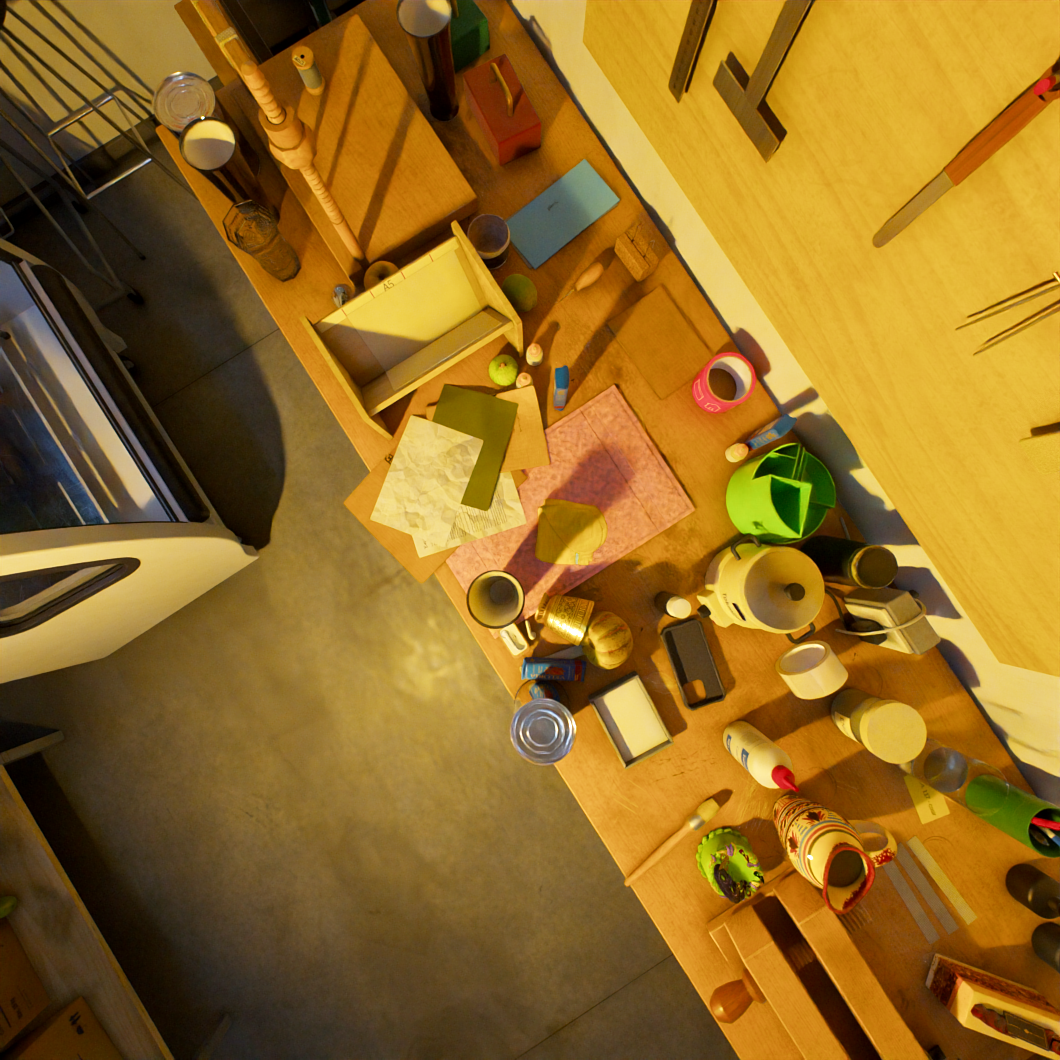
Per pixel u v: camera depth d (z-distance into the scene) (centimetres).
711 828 77.4
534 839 165.3
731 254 67.6
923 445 57.2
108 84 155.1
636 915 164.2
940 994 74.0
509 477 78.9
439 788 166.0
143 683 167.4
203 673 167.6
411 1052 162.5
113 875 164.9
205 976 163.5
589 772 77.8
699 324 80.7
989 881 77.1
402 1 67.8
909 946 76.7
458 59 80.2
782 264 60.6
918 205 41.2
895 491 65.5
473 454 78.9
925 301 47.5
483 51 81.8
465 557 78.8
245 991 163.3
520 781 166.0
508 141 77.3
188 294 172.9
